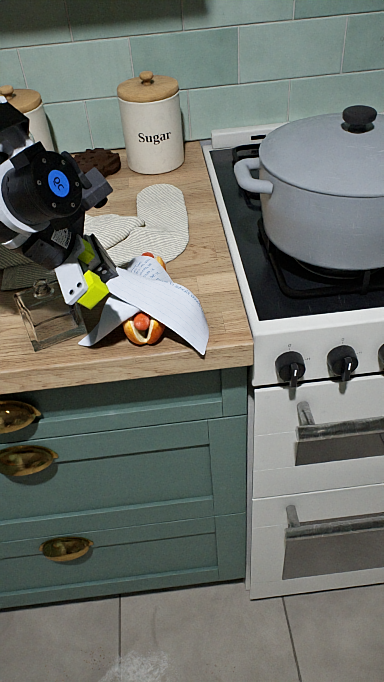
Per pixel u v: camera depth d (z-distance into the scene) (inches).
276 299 28.33
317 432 28.40
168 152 38.44
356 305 27.54
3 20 36.31
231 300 27.97
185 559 44.22
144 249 31.75
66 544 39.12
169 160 38.86
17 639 50.16
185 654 48.27
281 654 47.75
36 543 39.51
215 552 43.89
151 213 34.75
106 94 40.16
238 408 31.15
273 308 27.81
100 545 40.63
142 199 36.37
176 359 25.75
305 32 38.58
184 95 40.74
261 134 42.30
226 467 35.14
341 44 39.35
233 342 25.62
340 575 46.71
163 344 25.85
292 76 40.55
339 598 50.90
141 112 36.25
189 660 47.89
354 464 34.93
